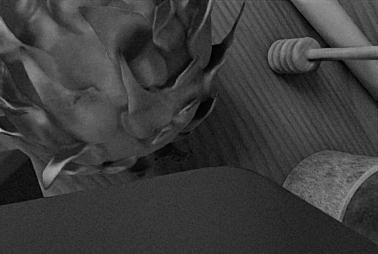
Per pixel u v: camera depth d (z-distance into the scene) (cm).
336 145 35.5
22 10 18.1
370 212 28.0
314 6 31.6
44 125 19.6
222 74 30.7
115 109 19.0
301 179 32.6
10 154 9.6
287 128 33.4
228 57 30.8
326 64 34.6
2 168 9.0
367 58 26.6
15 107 18.8
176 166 29.7
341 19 32.3
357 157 32.1
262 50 32.0
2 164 9.1
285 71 31.9
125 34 16.2
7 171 9.0
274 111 32.8
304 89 33.8
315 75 34.2
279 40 32.3
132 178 28.5
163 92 19.2
